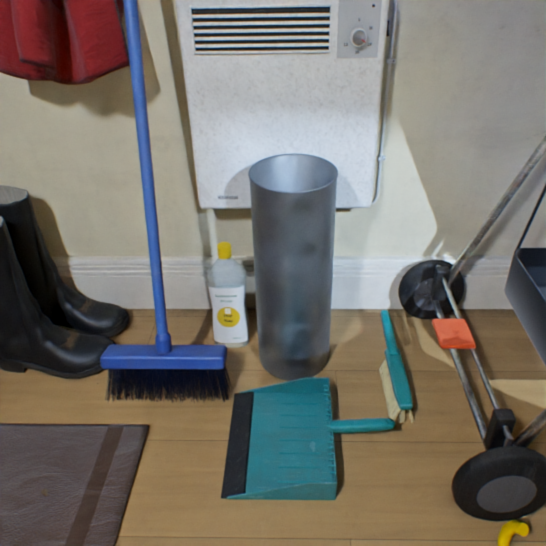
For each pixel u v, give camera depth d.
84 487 0.915
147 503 0.895
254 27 0.911
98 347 1.153
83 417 1.055
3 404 1.087
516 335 1.241
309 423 1.029
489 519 0.843
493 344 1.216
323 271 1.000
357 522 0.860
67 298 1.237
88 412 1.066
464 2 0.958
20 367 1.152
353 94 0.971
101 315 1.248
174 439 1.006
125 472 0.935
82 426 1.023
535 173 1.140
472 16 0.970
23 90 1.065
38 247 1.156
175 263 1.271
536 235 1.226
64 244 1.269
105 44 0.895
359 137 1.017
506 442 0.796
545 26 0.977
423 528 0.850
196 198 1.192
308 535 0.844
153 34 1.000
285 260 0.958
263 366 1.162
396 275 1.279
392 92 1.050
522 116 1.071
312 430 1.014
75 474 0.938
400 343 1.224
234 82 0.964
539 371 1.141
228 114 0.998
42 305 1.225
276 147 1.032
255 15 0.896
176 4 0.898
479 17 0.971
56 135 1.117
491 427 0.828
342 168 1.053
